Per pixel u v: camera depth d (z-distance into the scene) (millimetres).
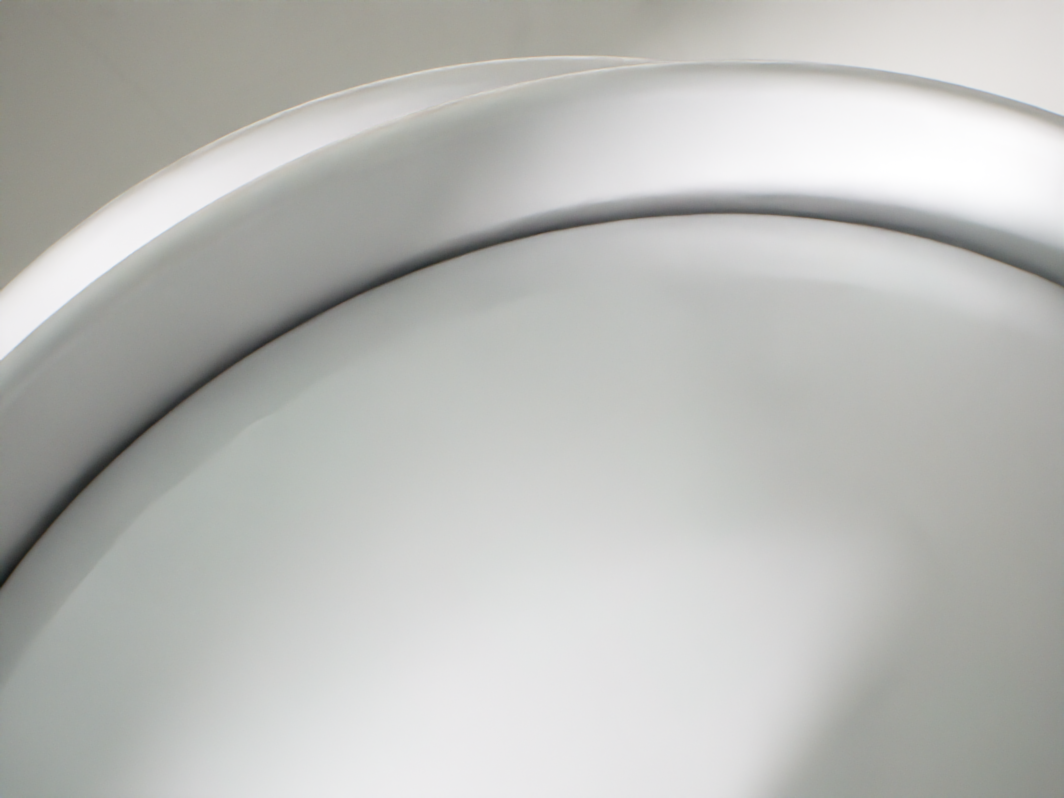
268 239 118
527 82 118
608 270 122
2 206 268
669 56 294
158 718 116
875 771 115
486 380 119
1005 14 312
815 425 119
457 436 118
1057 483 121
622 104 119
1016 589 118
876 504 118
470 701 114
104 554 119
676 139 121
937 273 125
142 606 118
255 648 116
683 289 122
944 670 116
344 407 119
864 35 304
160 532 119
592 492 117
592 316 121
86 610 119
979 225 127
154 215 158
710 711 114
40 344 115
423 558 116
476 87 160
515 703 114
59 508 122
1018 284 127
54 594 119
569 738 114
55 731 117
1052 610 119
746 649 115
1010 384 123
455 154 119
